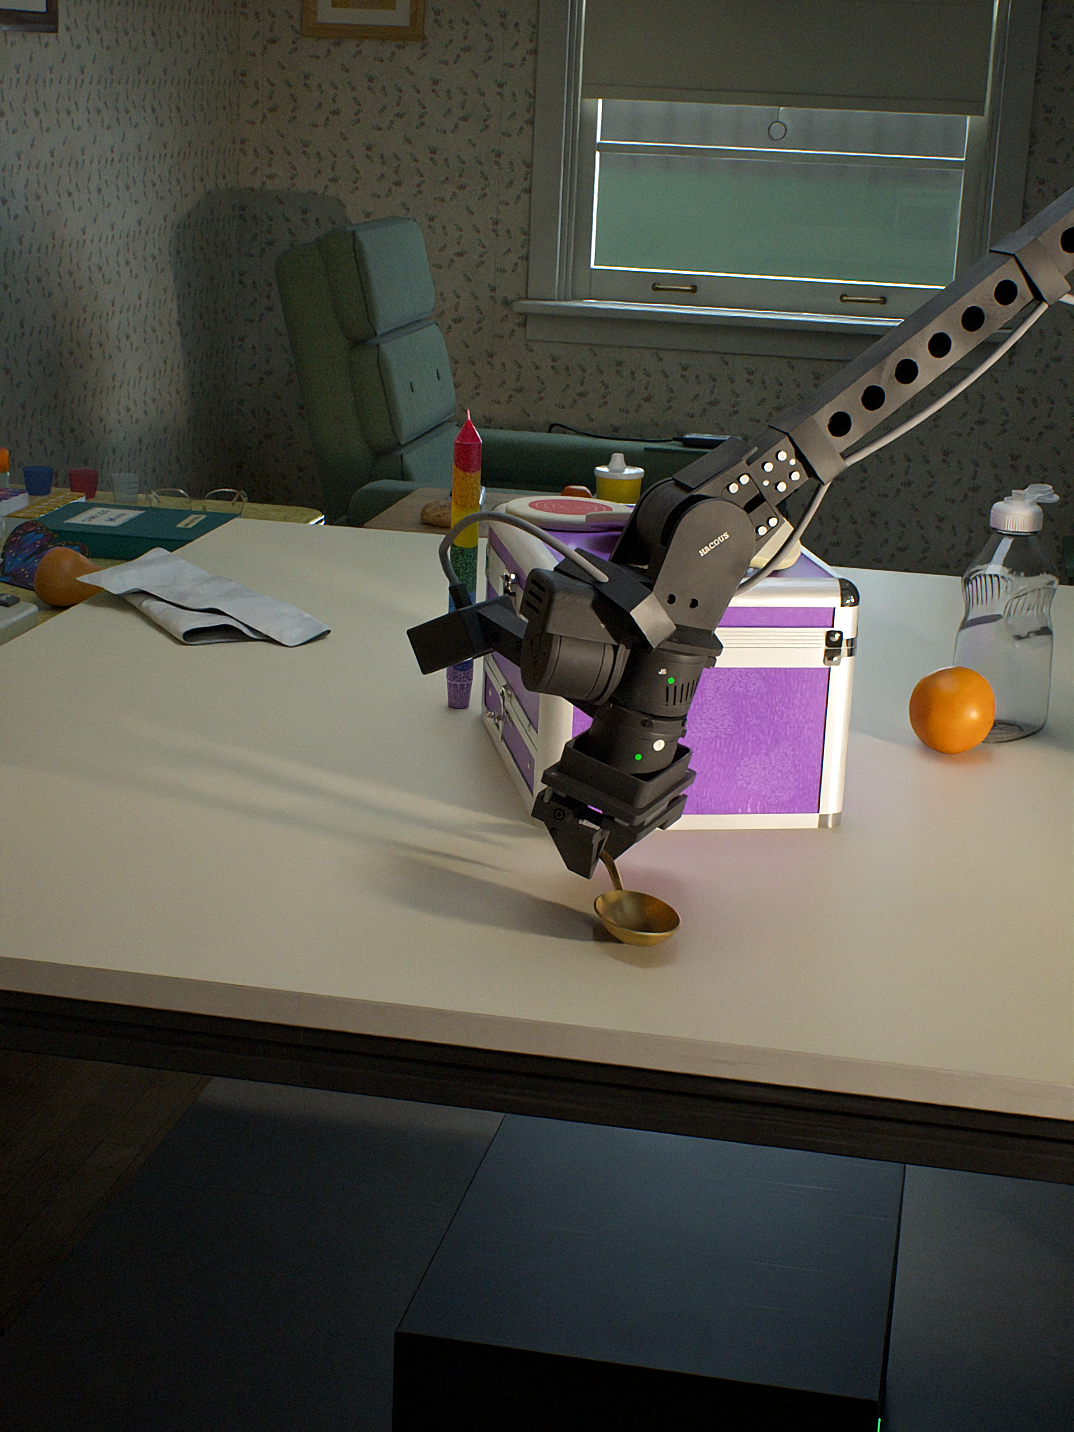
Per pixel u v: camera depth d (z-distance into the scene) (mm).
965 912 1516
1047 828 1695
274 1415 1987
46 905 1457
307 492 5164
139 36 4375
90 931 1418
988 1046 1306
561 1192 1938
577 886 1532
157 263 4579
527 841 1617
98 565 2851
